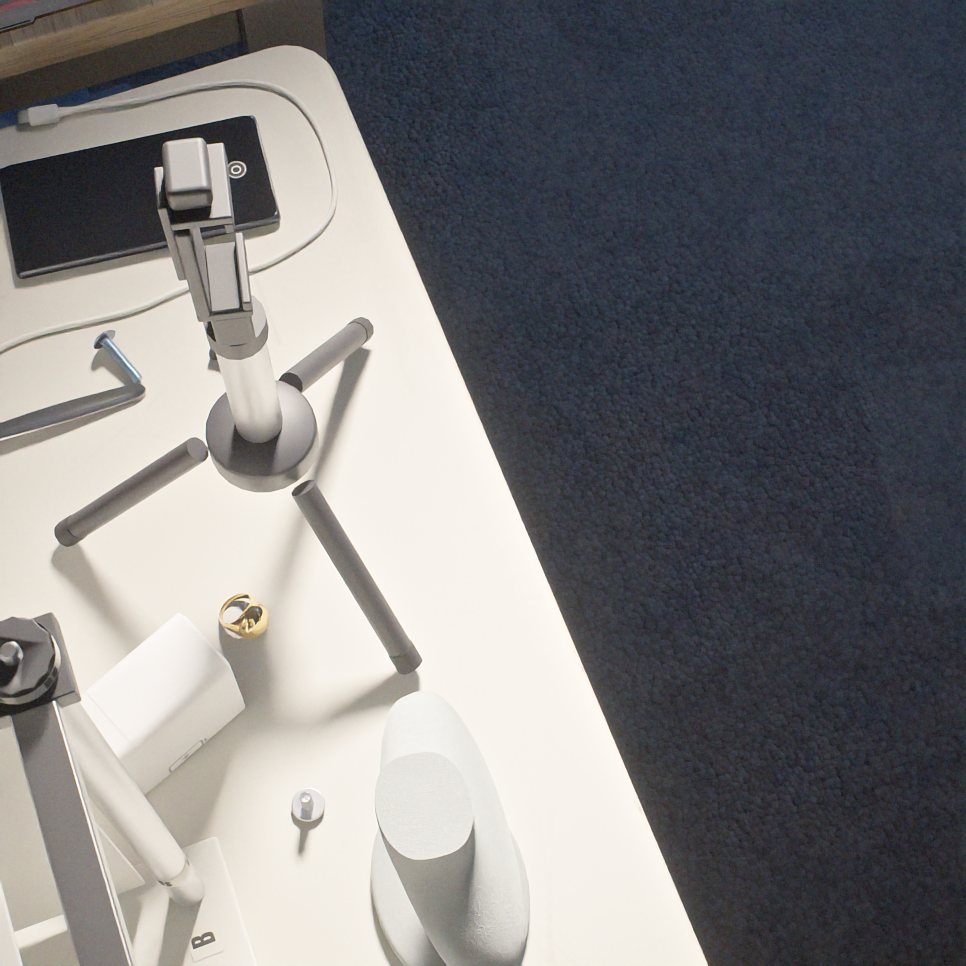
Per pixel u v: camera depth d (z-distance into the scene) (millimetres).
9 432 914
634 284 1809
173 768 840
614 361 1773
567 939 818
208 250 693
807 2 1955
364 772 849
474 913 687
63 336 944
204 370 936
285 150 993
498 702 864
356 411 927
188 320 949
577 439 1737
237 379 746
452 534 899
